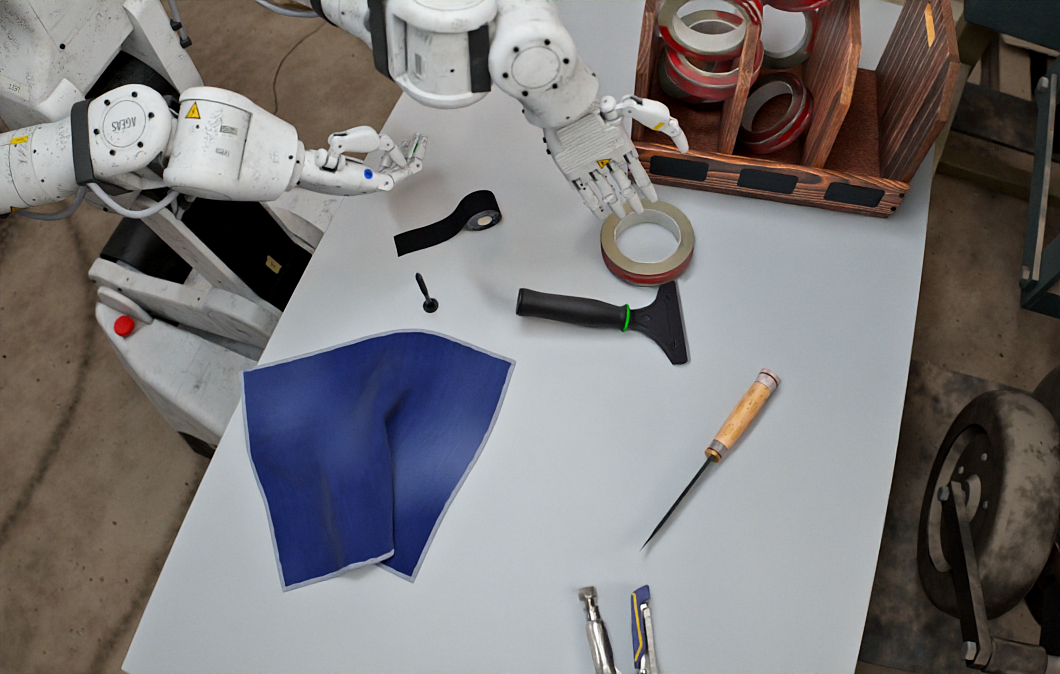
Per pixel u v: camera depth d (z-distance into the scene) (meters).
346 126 2.019
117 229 1.330
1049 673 0.924
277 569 0.749
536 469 0.817
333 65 2.122
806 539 0.790
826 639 0.739
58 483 1.519
